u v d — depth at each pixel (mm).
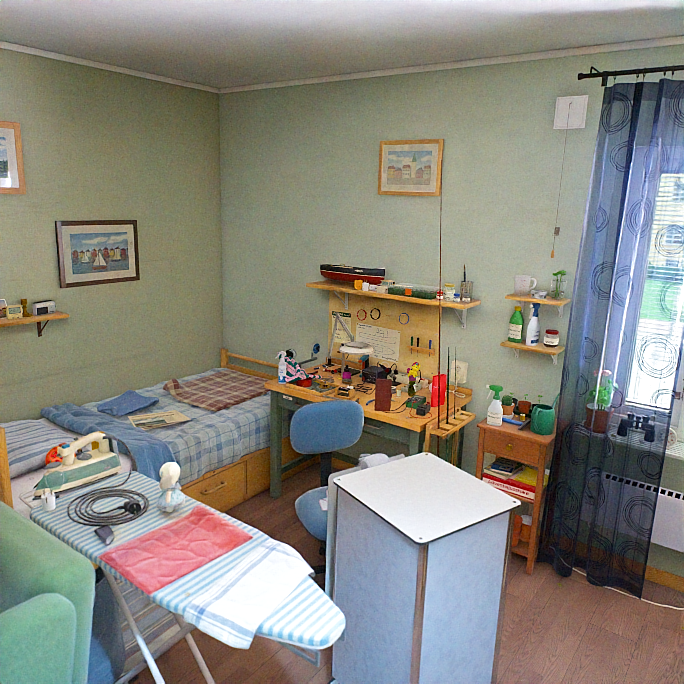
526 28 2434
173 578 1438
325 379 3510
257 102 3889
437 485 1966
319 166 3683
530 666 2357
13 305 3096
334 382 3464
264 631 1299
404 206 3380
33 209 3195
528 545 3003
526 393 3142
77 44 2951
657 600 2777
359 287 3425
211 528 1649
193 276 4157
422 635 1744
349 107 3482
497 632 1962
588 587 2855
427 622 1744
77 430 3104
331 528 2141
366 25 2465
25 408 3338
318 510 2598
